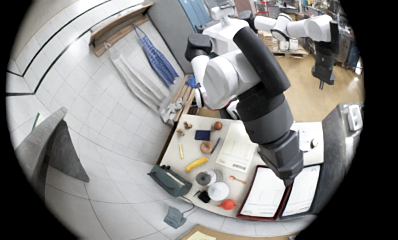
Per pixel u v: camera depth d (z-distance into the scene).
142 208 0.255
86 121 0.666
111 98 0.906
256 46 0.095
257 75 0.122
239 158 0.485
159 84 1.469
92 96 0.732
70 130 0.485
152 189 0.517
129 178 0.518
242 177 0.404
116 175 0.450
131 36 1.037
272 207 0.167
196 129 0.765
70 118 0.525
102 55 0.786
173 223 0.191
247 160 0.453
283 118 0.094
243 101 0.135
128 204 0.237
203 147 0.624
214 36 0.445
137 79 1.098
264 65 0.094
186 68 1.804
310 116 0.703
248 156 0.465
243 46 0.109
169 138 1.637
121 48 0.957
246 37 0.101
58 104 0.425
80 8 0.413
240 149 0.518
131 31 1.024
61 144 0.155
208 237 0.113
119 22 0.786
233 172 0.450
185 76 1.874
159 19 1.165
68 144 0.182
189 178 0.534
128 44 1.023
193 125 0.800
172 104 1.467
